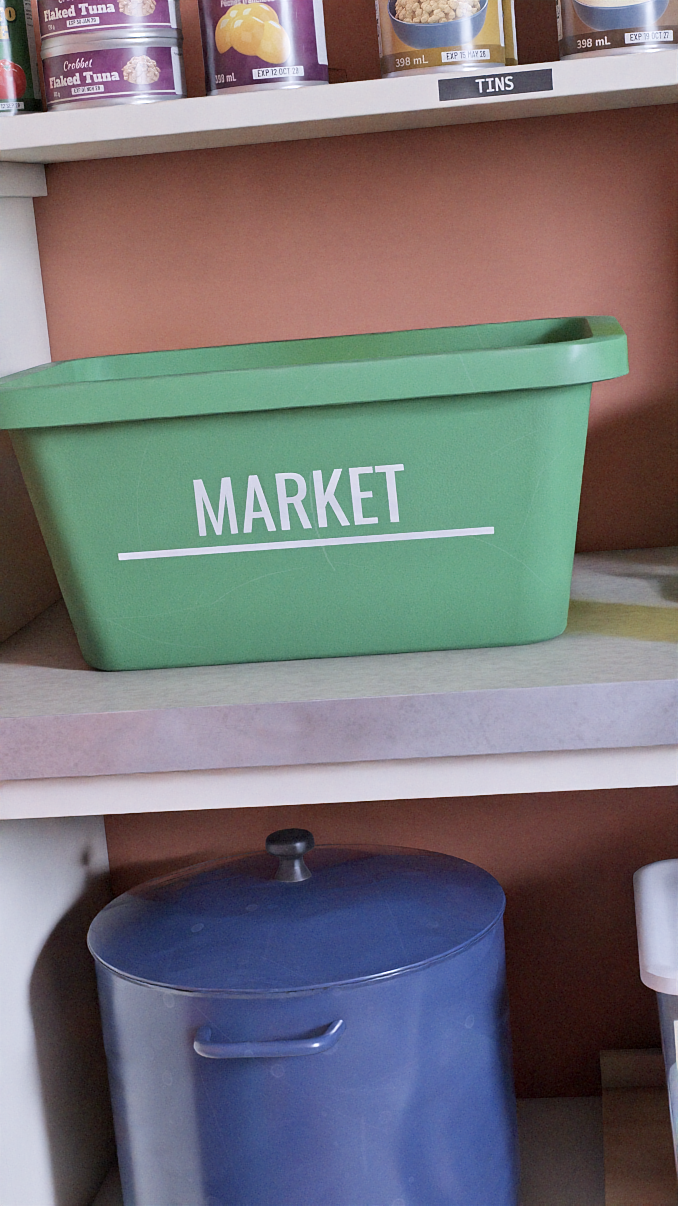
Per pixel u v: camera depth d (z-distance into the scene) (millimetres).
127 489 1116
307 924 1213
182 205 1403
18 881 1275
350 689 1063
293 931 1208
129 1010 1215
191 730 1057
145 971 1202
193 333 1419
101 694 1105
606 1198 1298
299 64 1165
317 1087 1173
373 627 1132
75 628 1164
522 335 1289
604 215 1370
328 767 1073
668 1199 1289
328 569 1122
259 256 1403
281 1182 1186
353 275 1398
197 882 1303
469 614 1124
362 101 1137
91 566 1134
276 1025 1166
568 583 1134
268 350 1308
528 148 1367
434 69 1148
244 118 1147
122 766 1065
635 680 1027
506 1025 1270
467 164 1374
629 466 1401
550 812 1457
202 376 1073
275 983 1165
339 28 1367
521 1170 1388
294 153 1387
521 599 1119
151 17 1169
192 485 1112
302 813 1480
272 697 1061
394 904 1238
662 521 1406
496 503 1100
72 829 1408
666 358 1384
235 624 1139
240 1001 1167
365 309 1402
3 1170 1209
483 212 1379
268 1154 1183
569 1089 1497
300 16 1162
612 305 1381
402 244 1390
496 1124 1250
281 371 1068
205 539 1122
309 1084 1173
